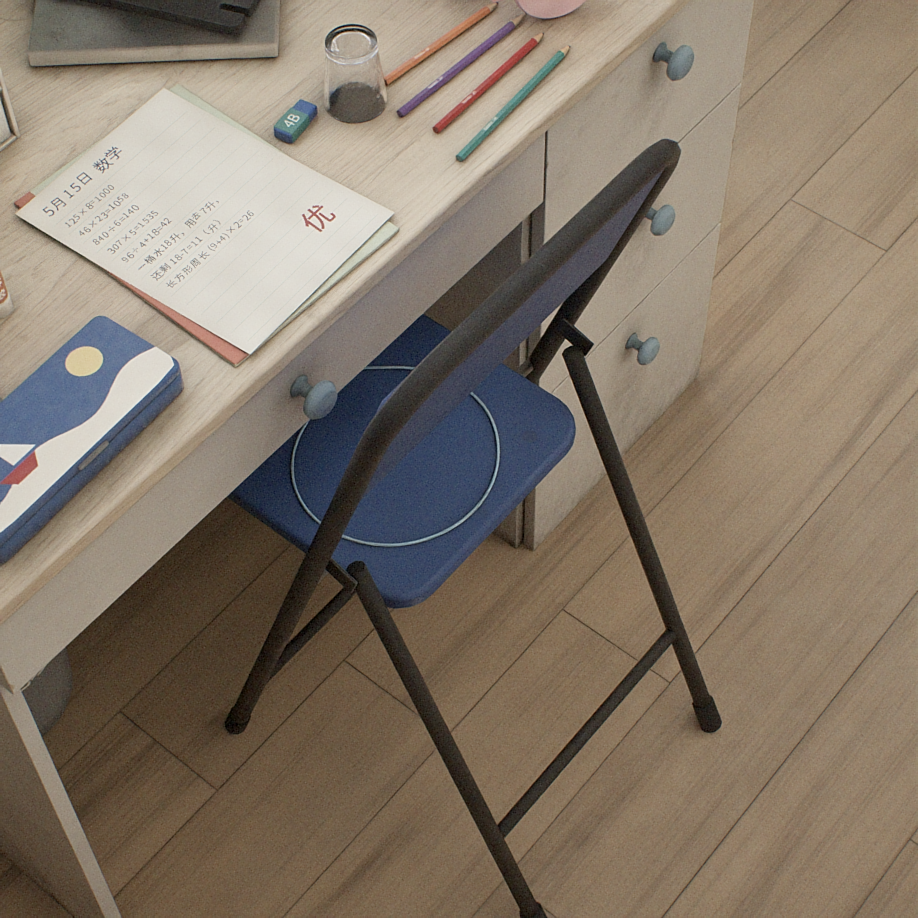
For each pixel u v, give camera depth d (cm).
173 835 191.7
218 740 198.1
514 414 169.3
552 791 193.6
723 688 200.4
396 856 189.7
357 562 153.8
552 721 198.5
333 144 150.1
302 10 160.0
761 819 191.1
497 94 153.1
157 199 146.2
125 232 144.2
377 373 172.6
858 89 255.7
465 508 163.2
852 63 258.8
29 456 128.0
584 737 180.7
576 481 210.3
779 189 244.7
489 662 203.0
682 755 195.7
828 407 222.9
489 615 206.6
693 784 193.7
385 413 125.7
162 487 136.3
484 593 208.3
